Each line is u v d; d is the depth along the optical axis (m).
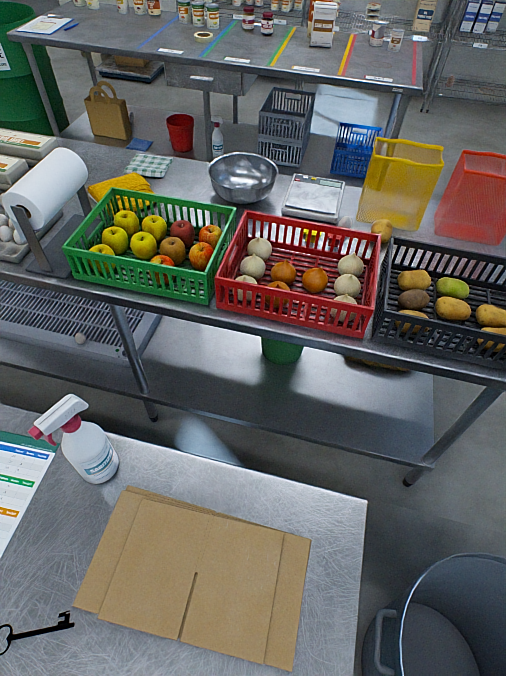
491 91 3.920
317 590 0.764
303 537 0.808
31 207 1.032
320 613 0.742
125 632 0.716
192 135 2.845
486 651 1.324
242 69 2.264
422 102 4.143
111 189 1.265
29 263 1.222
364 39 2.569
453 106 4.109
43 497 0.850
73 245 1.130
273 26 2.667
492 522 1.664
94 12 2.725
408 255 1.302
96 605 0.728
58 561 0.779
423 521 1.658
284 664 0.686
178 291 1.167
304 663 0.697
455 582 1.245
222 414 1.646
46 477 0.876
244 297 1.069
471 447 1.862
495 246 1.344
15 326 1.805
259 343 1.873
